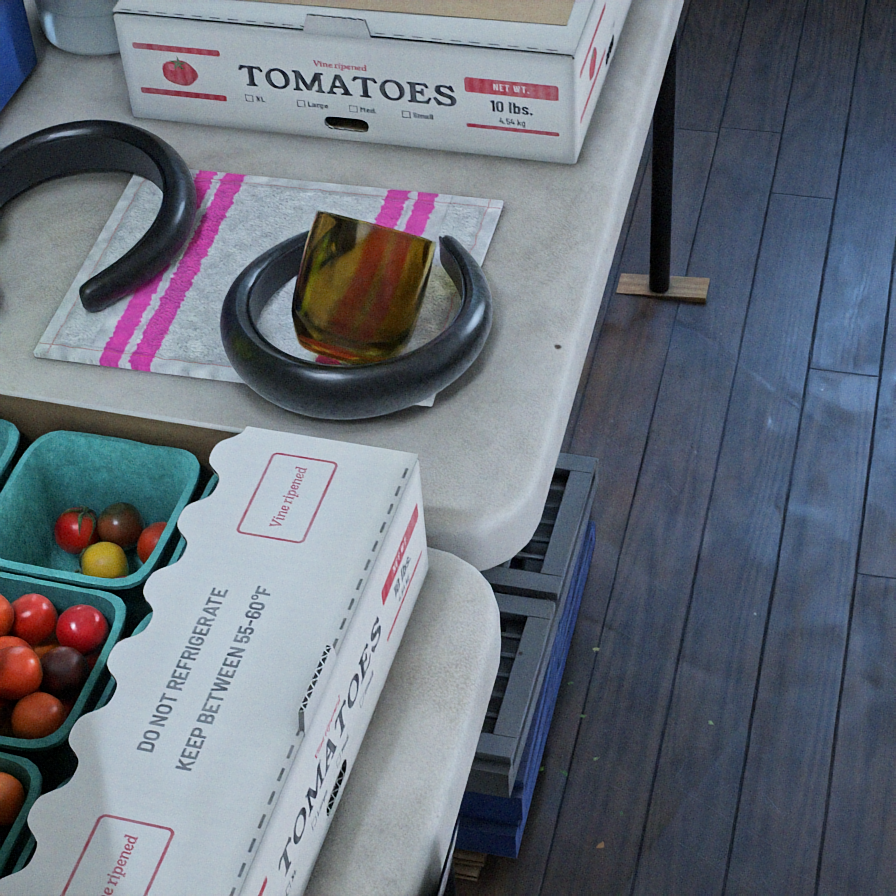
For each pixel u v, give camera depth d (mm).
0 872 920
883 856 1835
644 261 2461
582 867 1846
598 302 1336
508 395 1230
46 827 911
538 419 1215
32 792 949
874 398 2265
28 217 1386
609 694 1988
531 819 1887
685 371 2316
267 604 999
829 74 2721
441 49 1351
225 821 907
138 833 905
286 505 1047
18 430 1145
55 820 913
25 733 977
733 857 1844
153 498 1129
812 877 1823
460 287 1277
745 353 2331
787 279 2421
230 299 1254
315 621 989
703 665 2007
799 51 2765
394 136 1415
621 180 1385
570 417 2272
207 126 1451
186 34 1397
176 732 945
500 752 1739
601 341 2361
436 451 1199
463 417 1218
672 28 1552
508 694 1784
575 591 1991
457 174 1392
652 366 2325
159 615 999
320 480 1058
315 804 976
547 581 1877
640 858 1849
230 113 1438
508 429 1208
